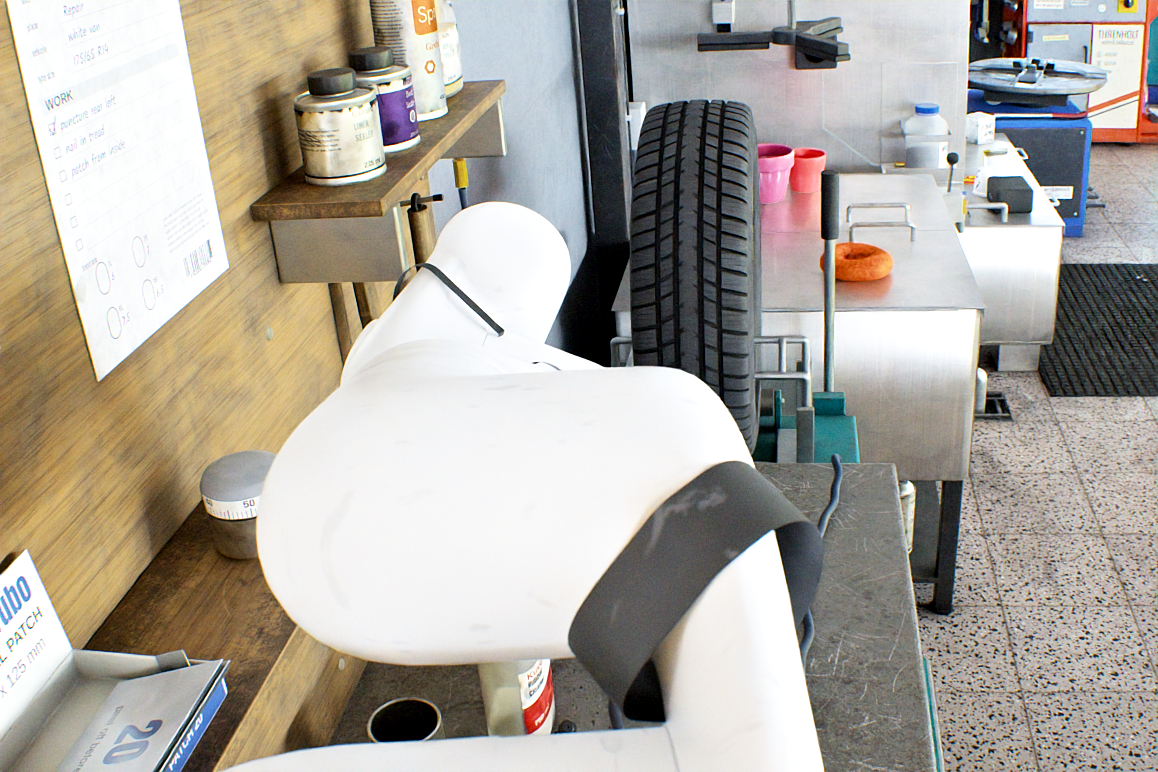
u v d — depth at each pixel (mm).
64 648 683
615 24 2587
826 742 1094
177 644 729
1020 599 2638
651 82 3448
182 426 868
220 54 922
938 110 3225
